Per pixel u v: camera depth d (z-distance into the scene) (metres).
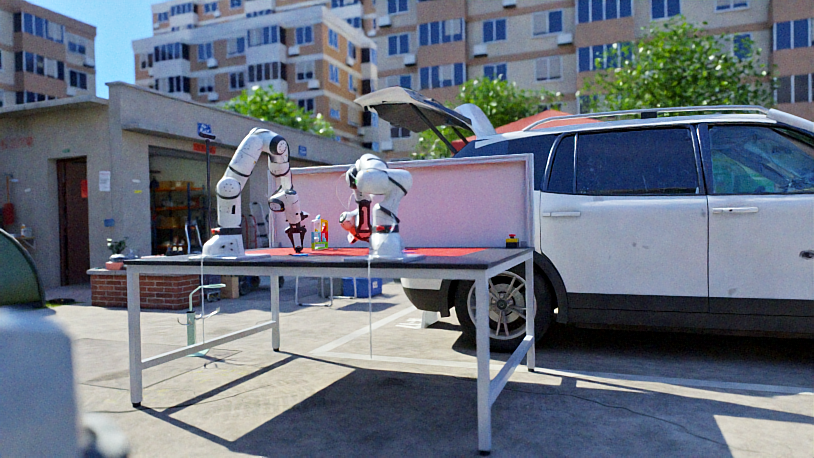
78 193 8.938
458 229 3.487
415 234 3.594
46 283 8.588
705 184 3.348
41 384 0.678
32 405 0.659
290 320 5.210
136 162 8.202
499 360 3.577
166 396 2.966
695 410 2.587
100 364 3.683
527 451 2.170
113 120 8.003
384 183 2.363
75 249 8.872
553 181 5.012
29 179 8.671
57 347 0.712
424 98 4.566
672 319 3.392
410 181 2.410
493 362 3.530
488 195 3.411
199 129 9.458
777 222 3.159
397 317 5.250
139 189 8.248
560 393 2.879
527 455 2.134
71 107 8.156
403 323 4.935
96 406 2.824
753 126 3.449
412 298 4.046
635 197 3.463
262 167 11.155
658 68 13.675
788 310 3.161
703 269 3.324
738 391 2.851
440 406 2.716
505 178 3.370
